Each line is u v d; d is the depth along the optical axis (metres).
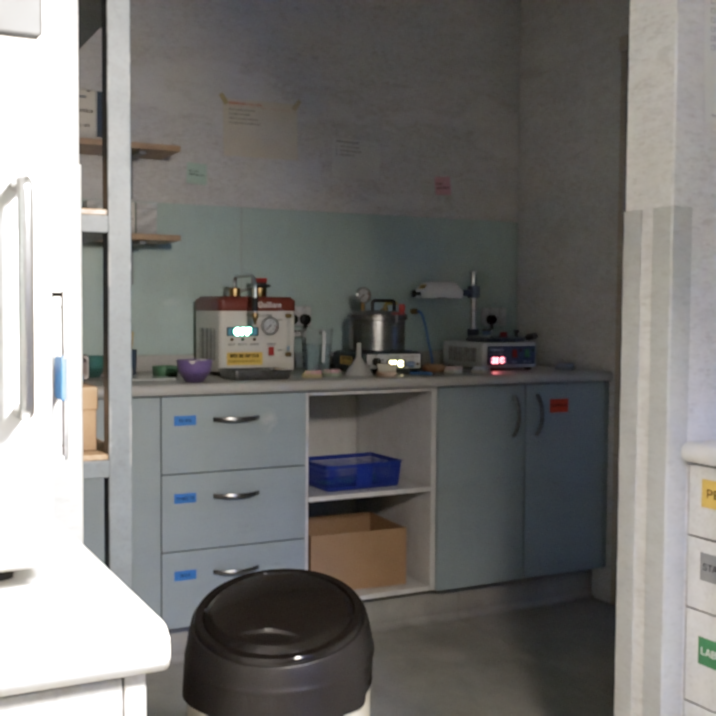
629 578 1.880
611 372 3.836
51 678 0.705
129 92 1.488
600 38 3.867
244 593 1.679
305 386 3.246
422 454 3.577
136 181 3.588
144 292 3.614
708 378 1.831
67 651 0.712
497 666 3.184
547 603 3.852
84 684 0.736
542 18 4.178
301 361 3.891
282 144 3.835
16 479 0.817
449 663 3.207
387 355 3.644
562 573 3.893
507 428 3.645
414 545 3.637
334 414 3.981
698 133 1.792
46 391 0.825
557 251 4.117
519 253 4.344
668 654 1.815
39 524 0.827
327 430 3.970
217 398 3.135
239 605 1.644
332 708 1.541
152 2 3.584
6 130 0.801
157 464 3.057
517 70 4.314
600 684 3.037
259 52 3.777
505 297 4.333
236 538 3.185
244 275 3.399
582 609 3.794
